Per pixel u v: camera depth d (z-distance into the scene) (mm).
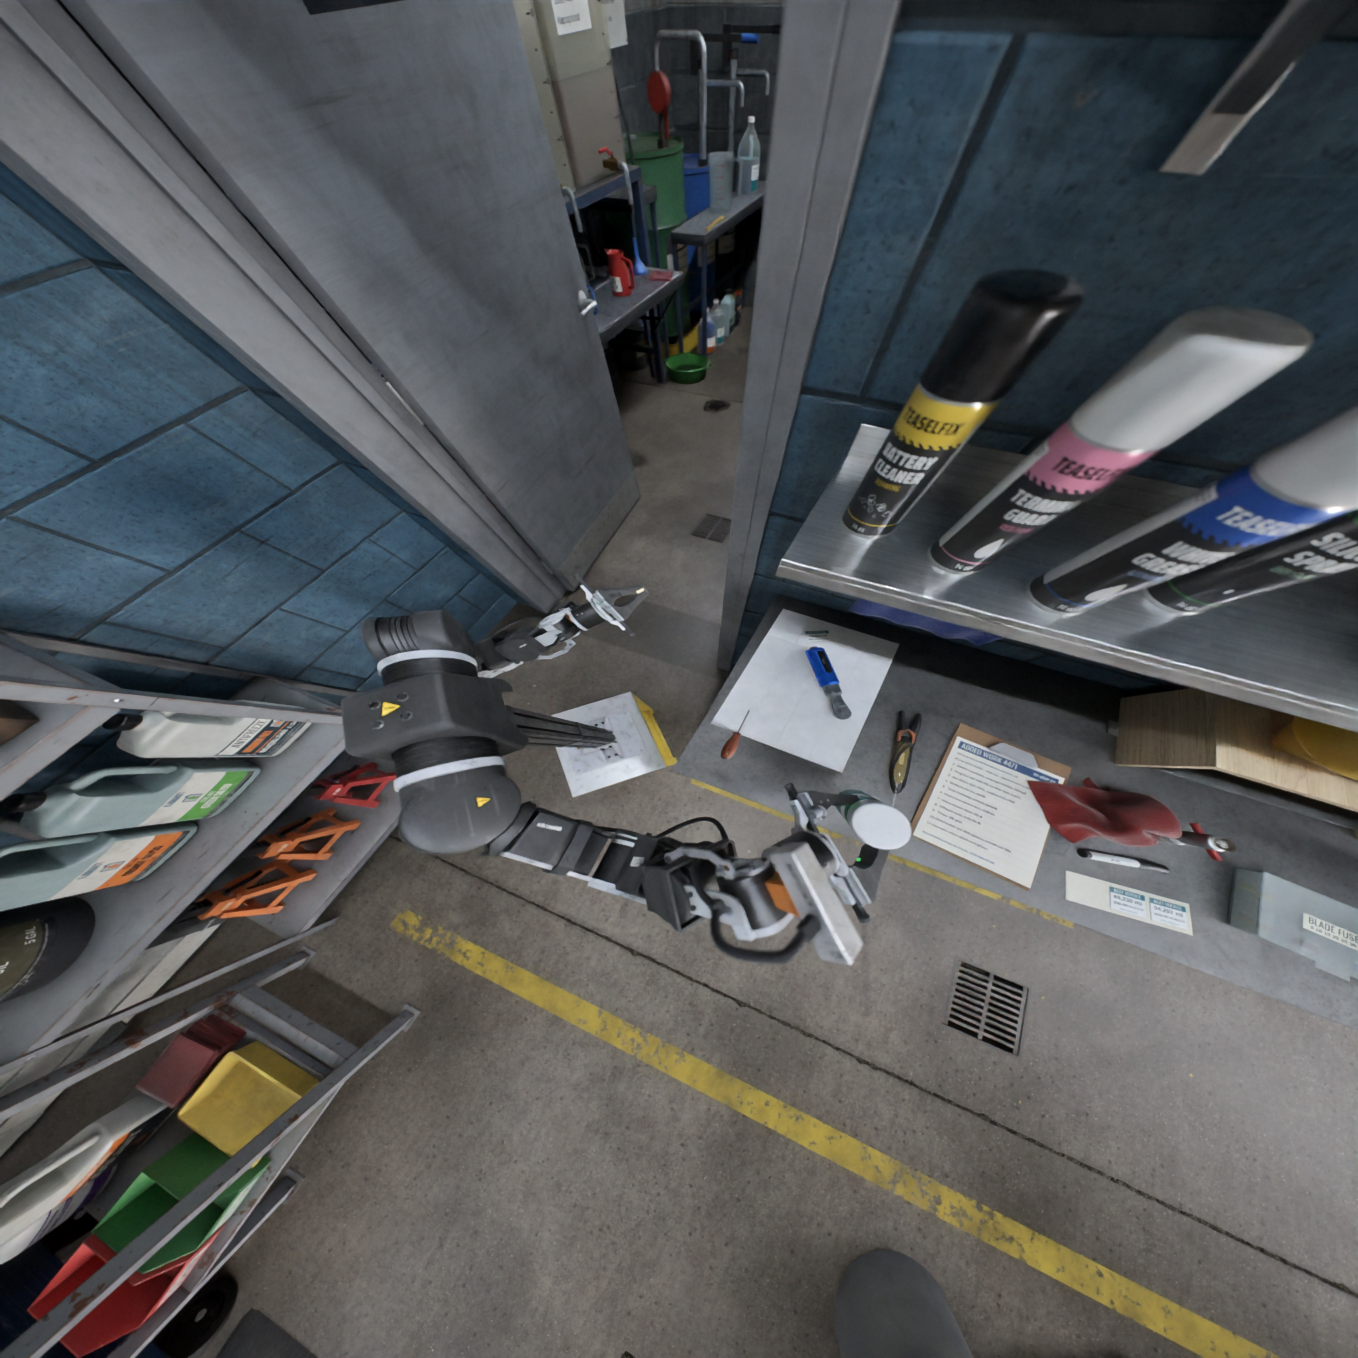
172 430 709
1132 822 527
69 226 512
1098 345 274
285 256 609
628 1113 1053
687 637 1740
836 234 261
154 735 709
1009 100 198
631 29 1910
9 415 572
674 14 2018
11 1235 722
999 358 200
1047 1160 999
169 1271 808
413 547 1237
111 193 477
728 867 284
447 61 680
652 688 1629
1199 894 553
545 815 378
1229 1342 869
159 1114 882
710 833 1369
